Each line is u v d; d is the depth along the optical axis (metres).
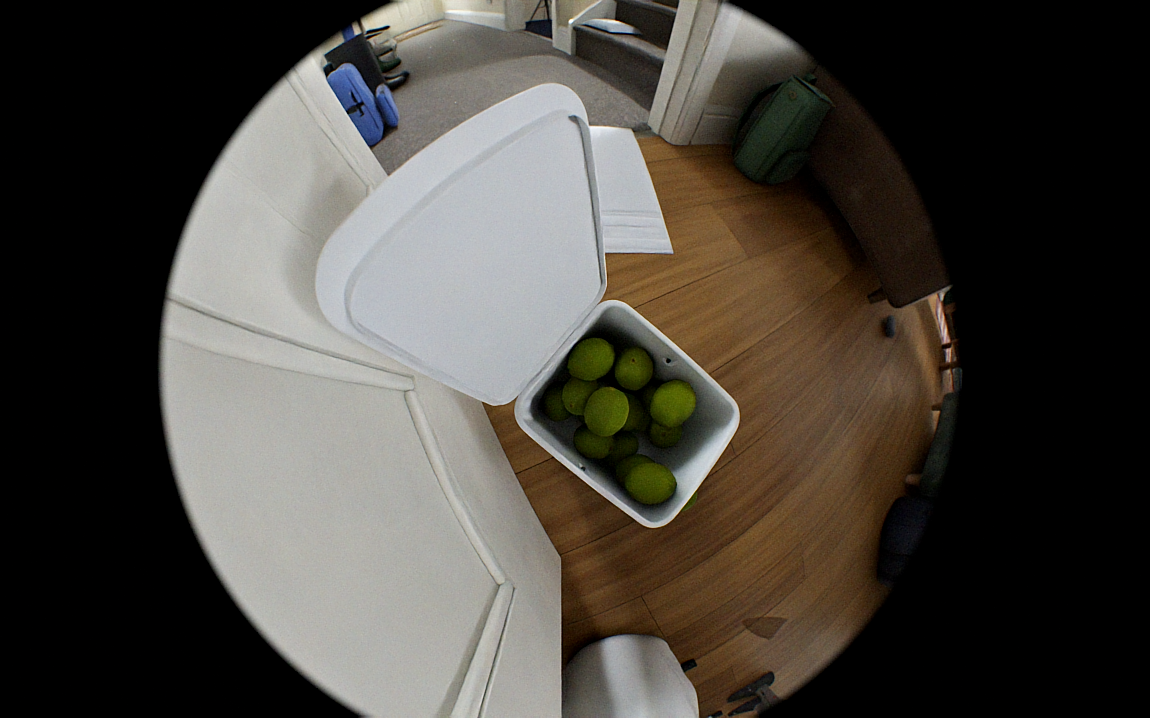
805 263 0.557
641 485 0.314
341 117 0.195
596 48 0.647
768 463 0.472
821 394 0.495
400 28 1.261
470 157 0.102
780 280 0.544
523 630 0.175
